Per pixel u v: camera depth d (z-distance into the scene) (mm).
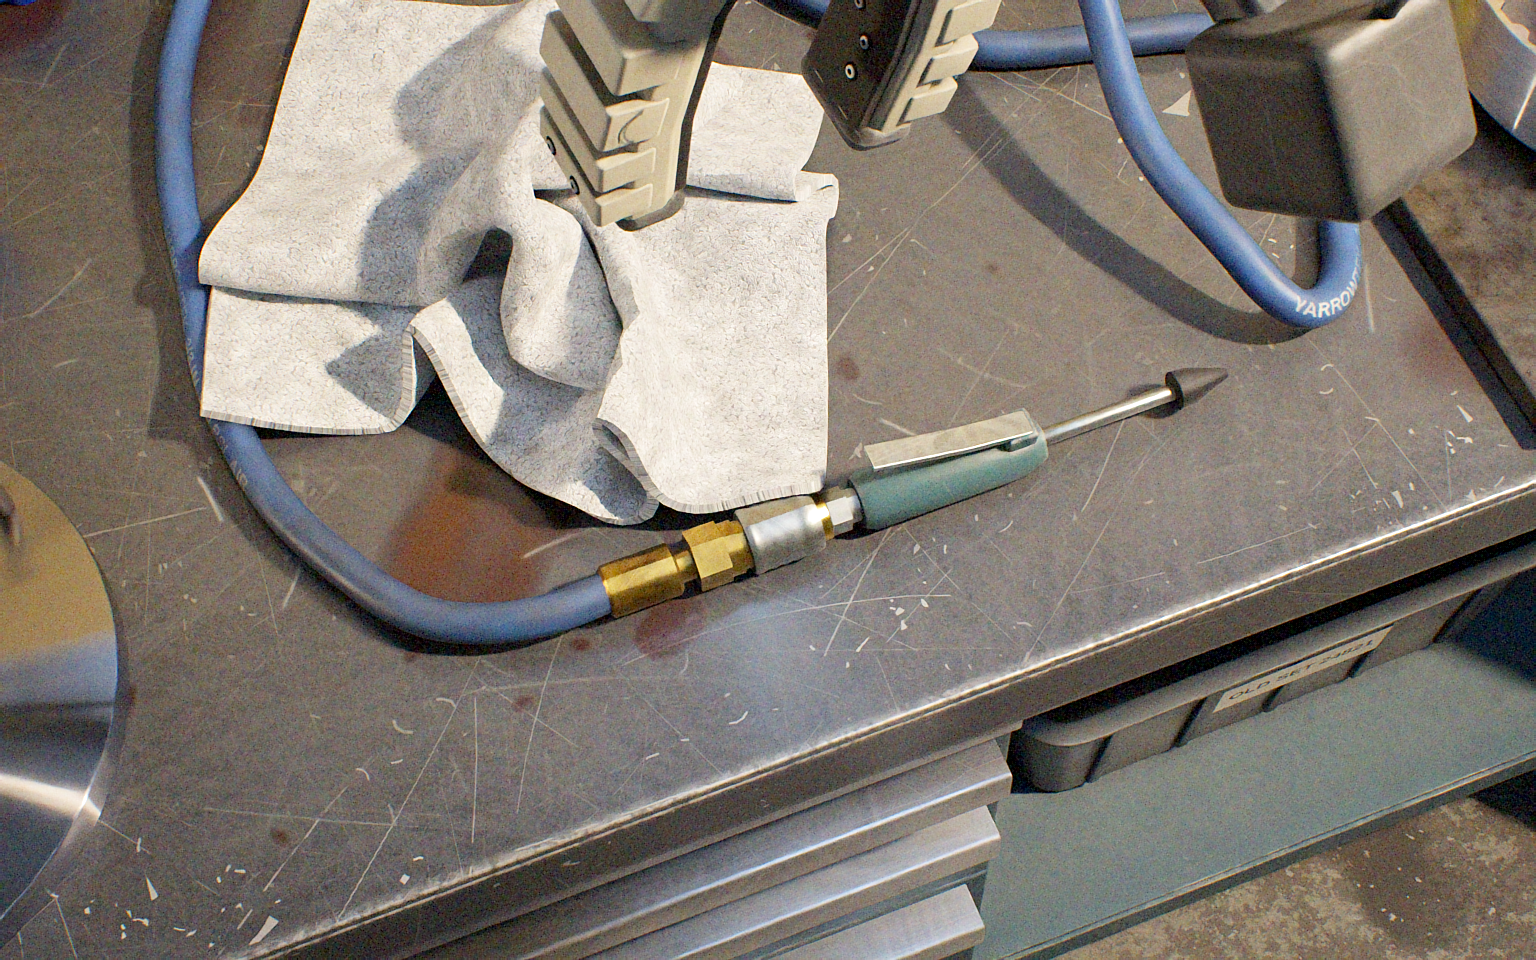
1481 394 794
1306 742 1454
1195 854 1418
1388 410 792
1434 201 822
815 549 758
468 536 781
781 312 818
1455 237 813
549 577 772
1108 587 760
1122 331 815
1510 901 1598
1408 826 1631
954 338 816
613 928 835
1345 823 1425
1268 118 256
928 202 849
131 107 891
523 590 769
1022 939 1394
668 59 334
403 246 827
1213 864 1414
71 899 718
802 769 745
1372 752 1449
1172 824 1429
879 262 835
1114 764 1426
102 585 759
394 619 752
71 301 842
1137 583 761
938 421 798
